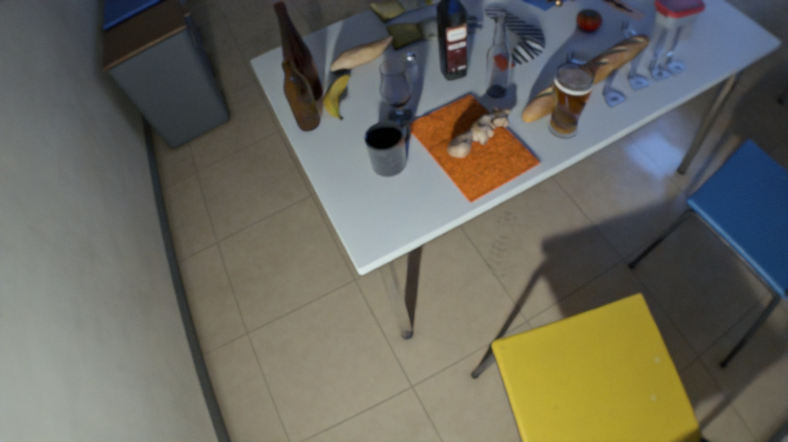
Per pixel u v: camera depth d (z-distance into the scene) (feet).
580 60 3.568
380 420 4.523
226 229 6.133
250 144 6.942
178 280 5.648
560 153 3.080
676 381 2.895
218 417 4.634
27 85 3.568
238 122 7.269
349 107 3.620
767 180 3.621
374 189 3.145
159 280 5.021
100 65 6.077
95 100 5.342
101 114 5.383
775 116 5.782
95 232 3.939
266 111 7.299
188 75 6.277
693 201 3.656
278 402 4.767
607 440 2.786
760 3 7.396
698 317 4.488
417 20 4.152
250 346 5.170
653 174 5.585
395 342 4.961
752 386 3.936
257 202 6.301
